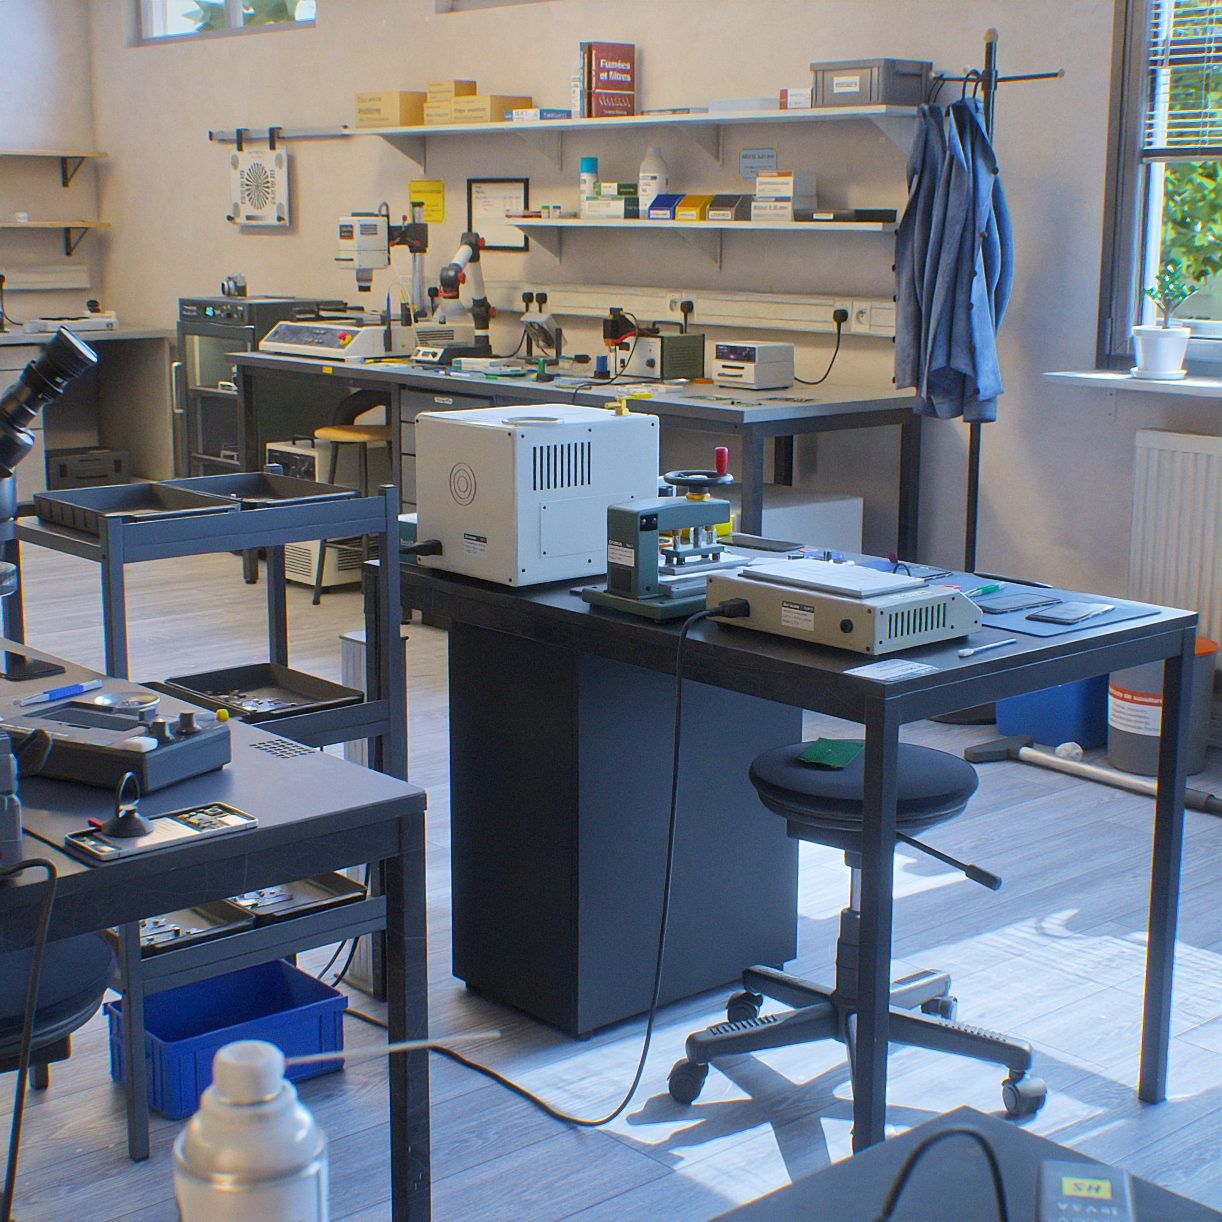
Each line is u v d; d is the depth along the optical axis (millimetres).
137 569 7278
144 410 8726
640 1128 2885
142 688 2350
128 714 2216
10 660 2480
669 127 6170
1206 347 4853
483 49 6794
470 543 3012
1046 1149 1217
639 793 3169
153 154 8534
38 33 8664
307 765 2031
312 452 6728
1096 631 2710
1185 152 4840
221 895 1814
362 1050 870
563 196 6583
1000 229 4944
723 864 3324
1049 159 5145
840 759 2938
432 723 5136
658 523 2768
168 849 1765
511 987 3277
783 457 5843
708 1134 2868
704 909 3310
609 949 3178
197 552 2689
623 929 3192
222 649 5977
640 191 6099
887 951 2489
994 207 4939
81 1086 3013
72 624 6321
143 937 2889
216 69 8073
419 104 6848
